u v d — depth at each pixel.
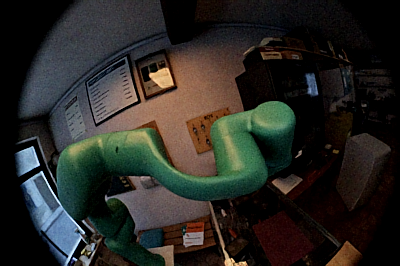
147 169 0.143
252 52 0.602
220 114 0.928
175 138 0.914
